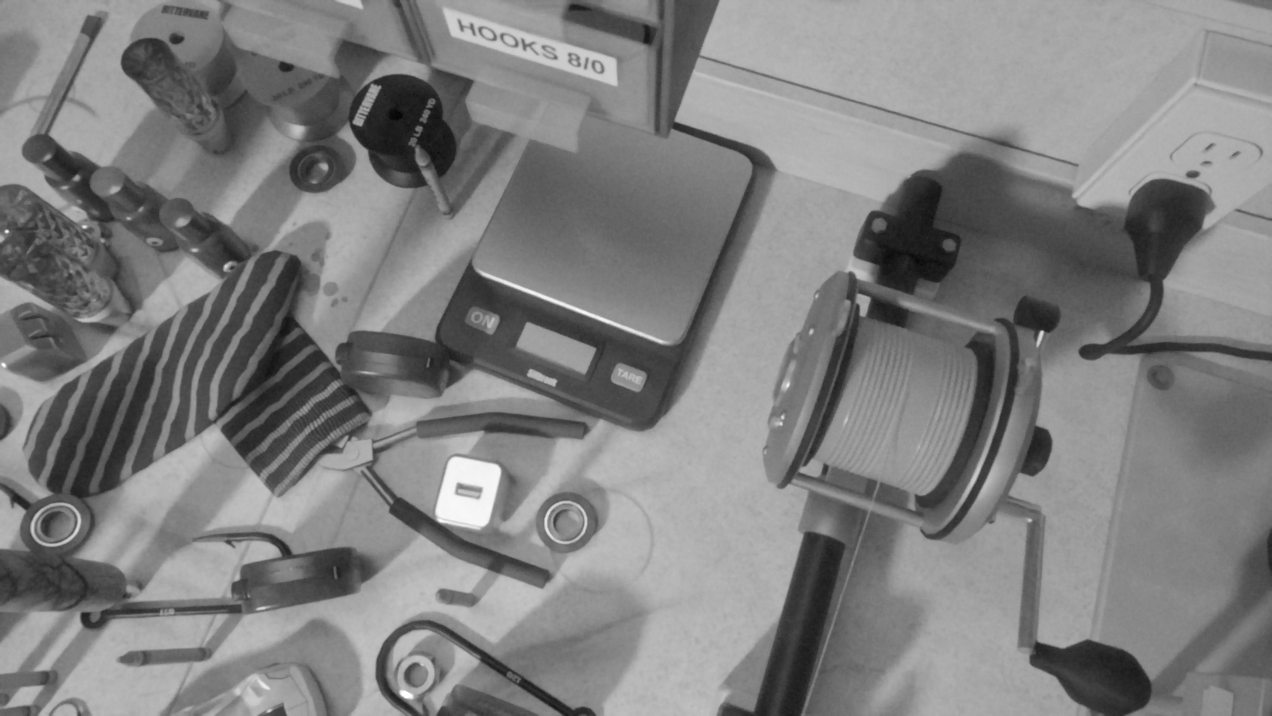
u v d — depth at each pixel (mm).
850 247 595
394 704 520
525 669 531
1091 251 595
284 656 532
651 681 529
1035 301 437
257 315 569
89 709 524
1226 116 419
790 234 617
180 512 558
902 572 548
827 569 489
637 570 548
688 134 625
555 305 577
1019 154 540
